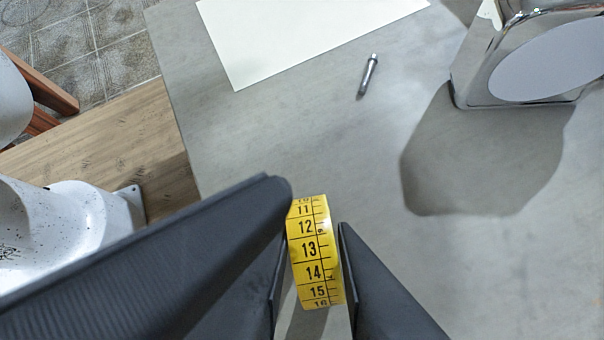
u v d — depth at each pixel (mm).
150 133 447
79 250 307
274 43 255
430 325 76
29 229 259
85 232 312
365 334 76
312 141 215
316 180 203
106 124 464
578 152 188
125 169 428
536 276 166
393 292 90
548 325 156
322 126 219
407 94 220
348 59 239
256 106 233
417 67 228
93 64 1423
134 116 463
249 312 81
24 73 1077
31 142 469
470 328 160
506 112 205
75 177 434
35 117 1042
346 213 192
